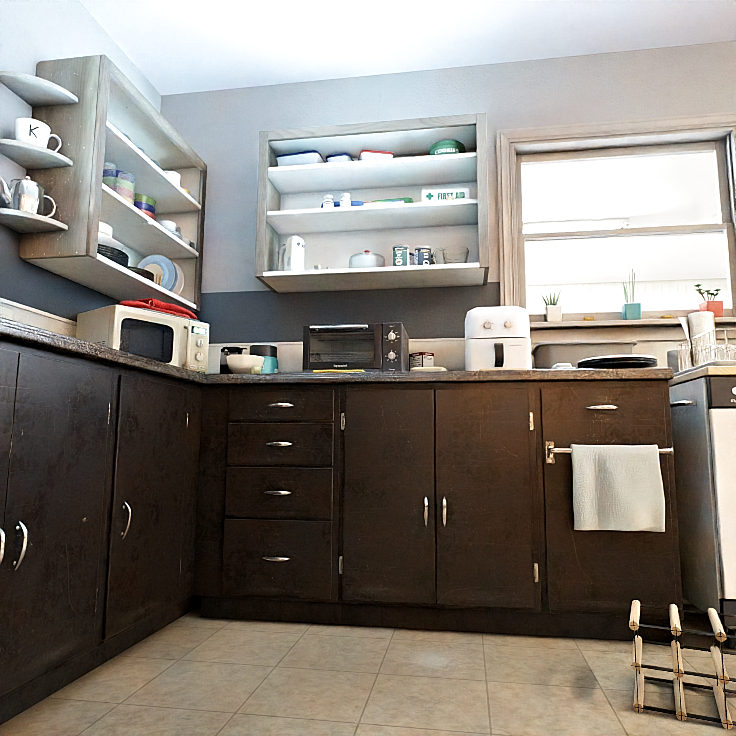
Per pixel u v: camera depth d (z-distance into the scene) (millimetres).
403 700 1484
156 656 1783
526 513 1981
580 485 1895
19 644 1296
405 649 1858
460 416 2061
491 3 2484
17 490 1297
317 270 2566
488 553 1983
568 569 1936
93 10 2538
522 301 2739
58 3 2353
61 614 1432
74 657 1491
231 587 2107
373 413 2111
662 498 1855
